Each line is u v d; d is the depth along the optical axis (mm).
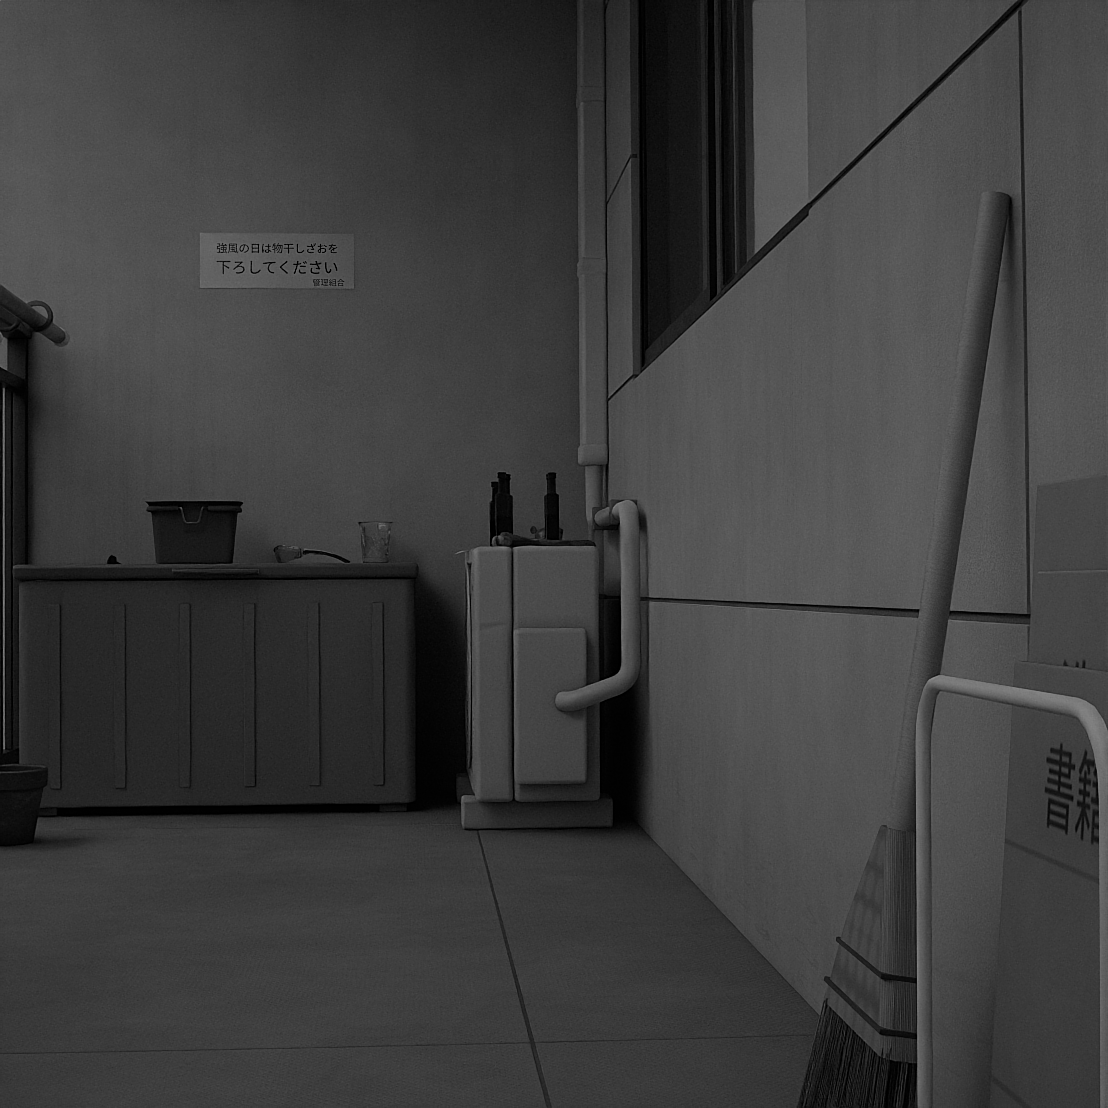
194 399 4299
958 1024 1519
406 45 4352
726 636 2651
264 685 3904
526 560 3600
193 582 3896
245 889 2934
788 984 2210
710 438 2785
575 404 4367
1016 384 1367
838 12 1929
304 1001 2136
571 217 4374
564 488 4361
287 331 4319
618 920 2645
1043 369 1308
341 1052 1899
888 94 1729
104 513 4279
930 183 1591
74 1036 1969
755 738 2429
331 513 4319
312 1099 1724
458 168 4356
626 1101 1712
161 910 2744
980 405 1455
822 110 2009
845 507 1915
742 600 2520
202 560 4074
